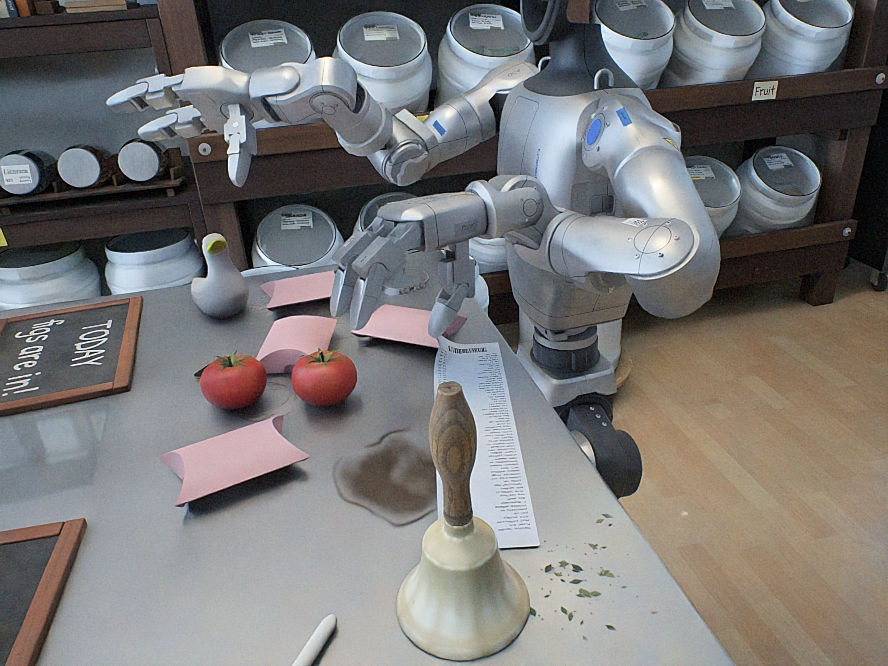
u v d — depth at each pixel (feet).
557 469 1.788
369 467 1.834
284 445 1.813
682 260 1.781
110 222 6.495
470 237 2.026
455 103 2.966
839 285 9.504
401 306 2.710
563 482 1.742
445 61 6.718
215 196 6.523
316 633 1.344
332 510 1.696
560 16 2.399
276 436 1.831
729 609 4.918
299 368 2.037
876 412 6.888
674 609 1.386
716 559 5.330
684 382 7.559
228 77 2.543
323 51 8.037
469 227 1.986
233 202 6.658
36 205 6.533
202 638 1.385
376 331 2.401
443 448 1.197
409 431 1.970
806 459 6.313
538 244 2.138
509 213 2.051
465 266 2.090
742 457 6.387
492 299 7.715
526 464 1.812
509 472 1.785
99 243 8.359
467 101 2.972
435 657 1.318
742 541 5.478
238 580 1.514
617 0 7.025
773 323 8.641
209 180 6.448
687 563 5.310
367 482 1.780
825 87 7.512
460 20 6.832
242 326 2.629
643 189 1.988
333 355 2.092
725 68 7.158
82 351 2.470
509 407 2.047
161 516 1.711
